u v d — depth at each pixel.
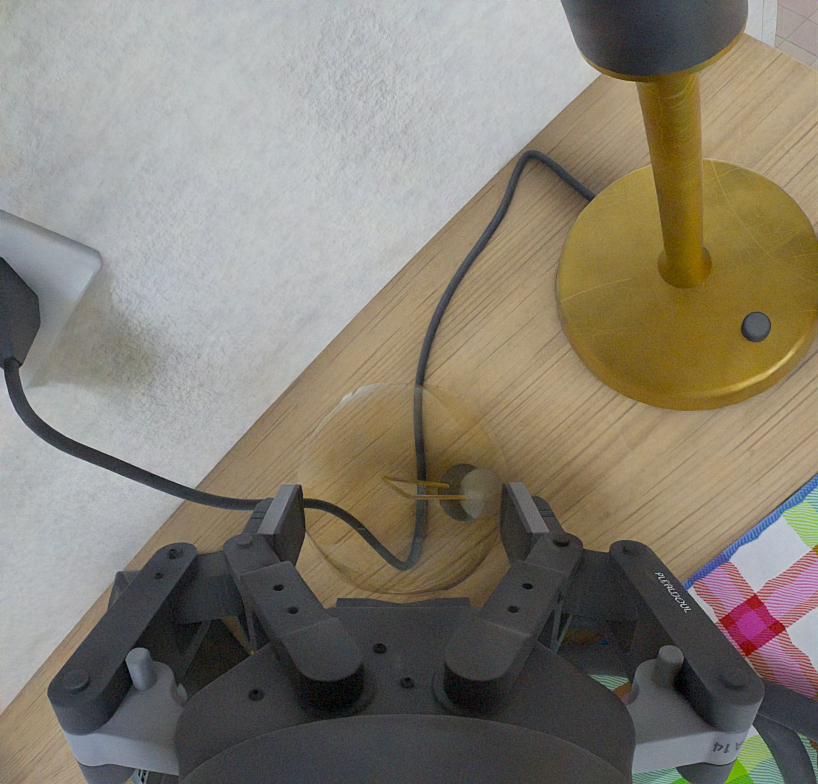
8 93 0.137
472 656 0.083
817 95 0.202
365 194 0.258
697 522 0.202
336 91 0.205
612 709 0.079
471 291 0.285
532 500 0.159
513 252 0.276
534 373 0.256
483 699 0.079
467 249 0.292
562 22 0.230
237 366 0.305
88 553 0.366
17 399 0.147
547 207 0.270
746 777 0.166
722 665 0.084
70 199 0.178
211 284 0.249
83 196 0.180
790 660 0.170
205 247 0.231
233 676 0.088
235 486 0.352
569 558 0.125
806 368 0.190
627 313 0.219
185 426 0.319
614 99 0.261
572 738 0.074
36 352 0.209
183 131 0.184
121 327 0.237
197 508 0.369
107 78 0.153
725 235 0.201
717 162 0.210
